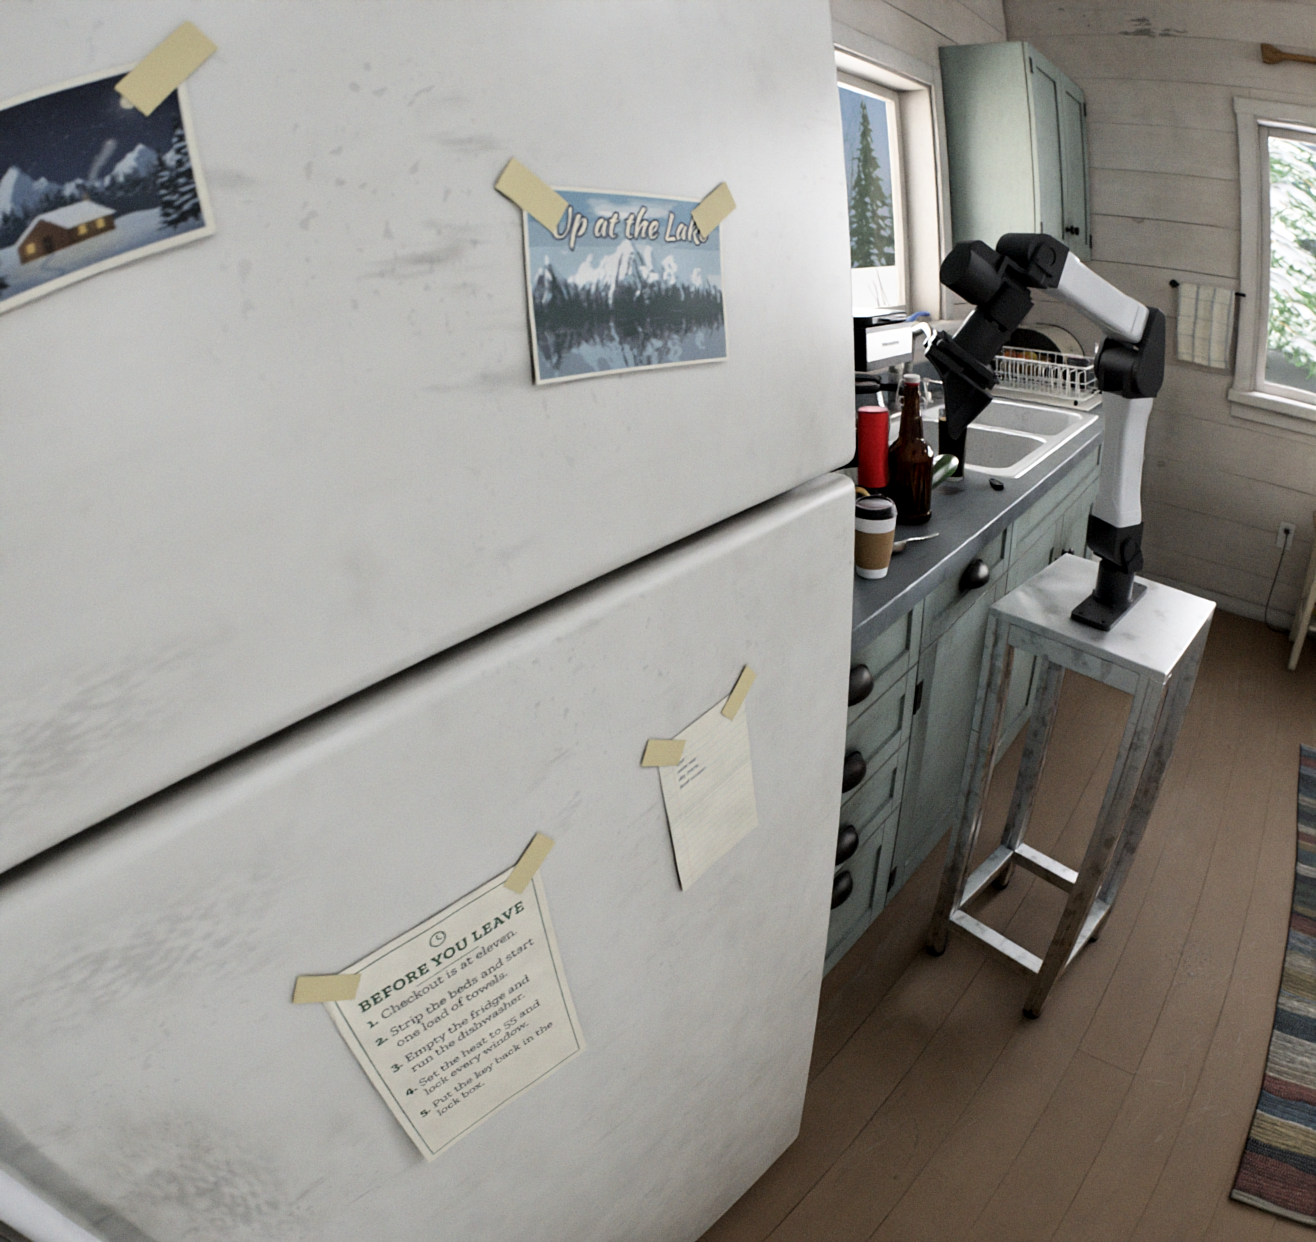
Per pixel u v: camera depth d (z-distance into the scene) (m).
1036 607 1.071
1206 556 2.596
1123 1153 0.936
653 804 0.494
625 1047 0.565
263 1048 0.316
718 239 0.394
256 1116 0.318
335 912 0.333
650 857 0.509
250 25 0.192
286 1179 0.341
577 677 0.412
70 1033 0.236
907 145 2.030
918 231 2.152
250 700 0.279
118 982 0.253
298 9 0.201
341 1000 0.345
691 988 0.614
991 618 1.094
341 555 0.294
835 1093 1.197
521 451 0.345
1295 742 1.805
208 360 0.231
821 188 0.449
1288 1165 0.766
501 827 0.400
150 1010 0.266
